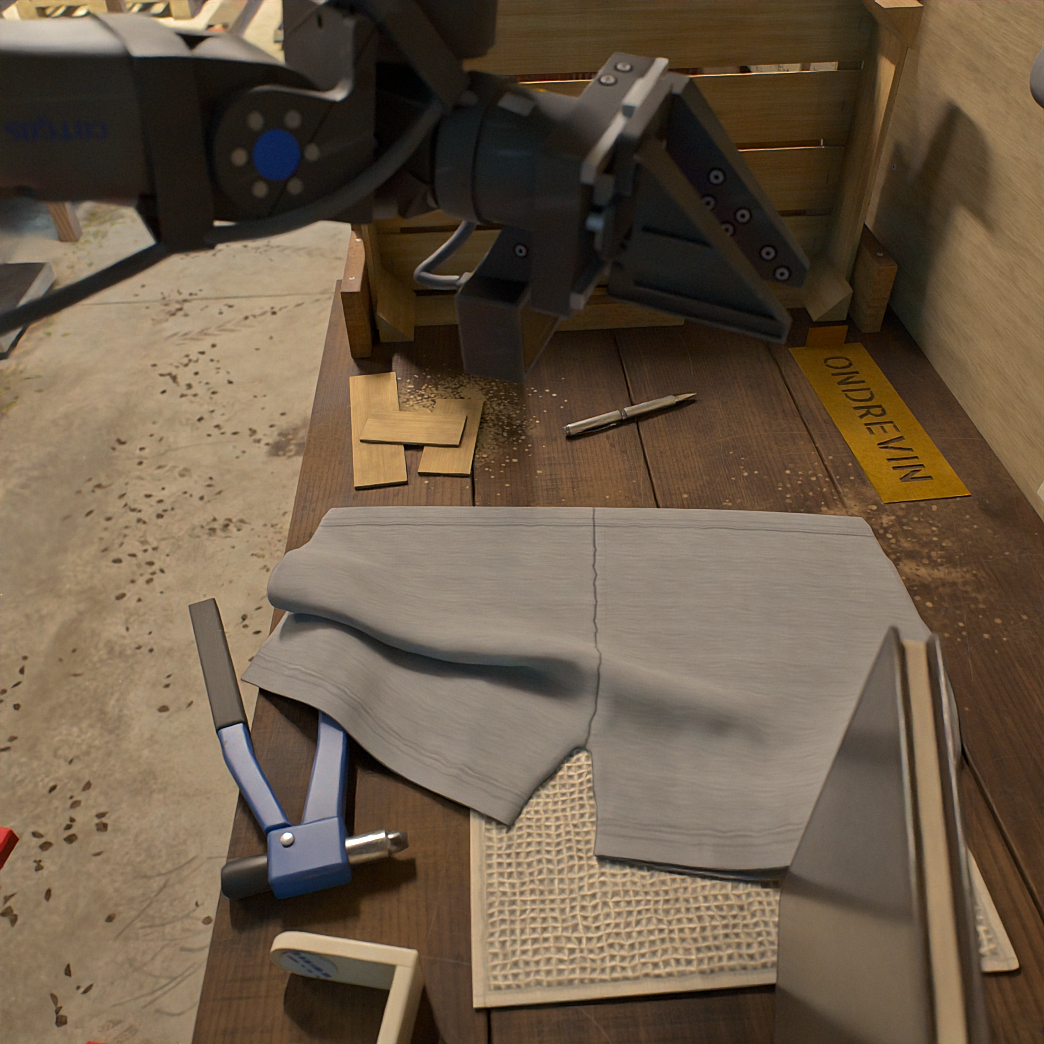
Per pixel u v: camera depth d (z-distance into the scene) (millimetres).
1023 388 749
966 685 611
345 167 356
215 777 1576
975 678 616
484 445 815
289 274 2929
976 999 244
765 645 632
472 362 447
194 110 319
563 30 842
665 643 636
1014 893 507
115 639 1811
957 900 267
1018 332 751
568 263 365
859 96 891
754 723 577
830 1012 342
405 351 933
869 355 908
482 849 529
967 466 780
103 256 3048
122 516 2082
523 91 375
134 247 3093
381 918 504
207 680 605
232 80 324
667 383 882
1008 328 765
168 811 1530
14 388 2476
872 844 318
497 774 560
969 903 262
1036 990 470
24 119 297
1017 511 737
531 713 592
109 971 1340
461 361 917
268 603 1874
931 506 744
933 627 649
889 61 823
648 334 949
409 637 620
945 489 757
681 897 505
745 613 655
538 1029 460
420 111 376
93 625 1839
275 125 332
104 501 2122
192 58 313
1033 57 711
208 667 612
